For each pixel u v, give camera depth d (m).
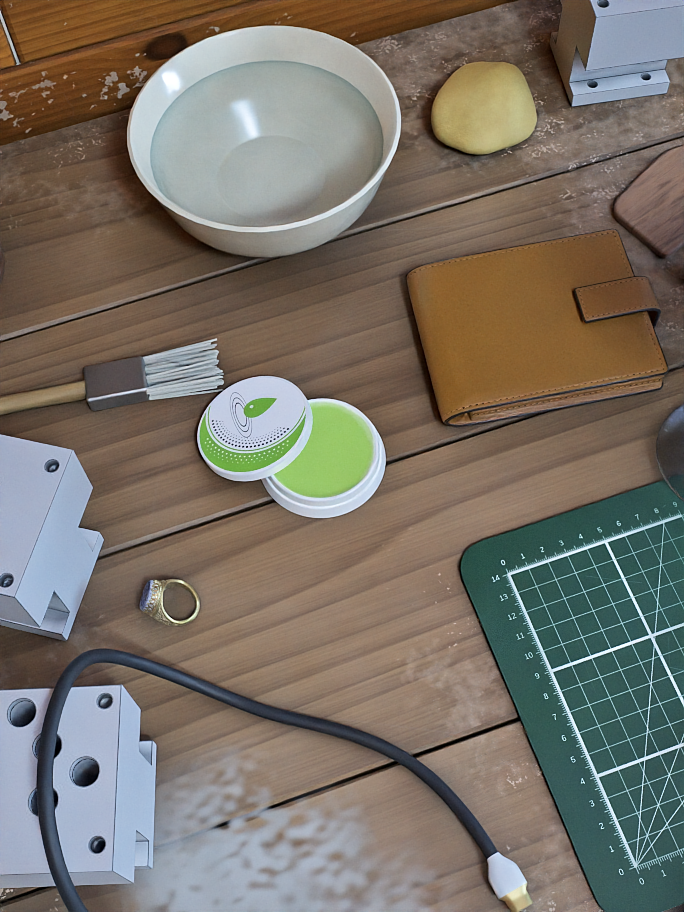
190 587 0.538
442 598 0.537
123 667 0.527
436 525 0.554
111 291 0.625
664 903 0.469
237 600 0.540
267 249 0.585
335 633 0.531
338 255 0.630
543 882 0.478
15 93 0.655
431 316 0.590
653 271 0.617
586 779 0.493
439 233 0.634
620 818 0.485
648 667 0.515
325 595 0.540
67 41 0.636
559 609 0.529
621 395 0.577
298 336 0.607
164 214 0.648
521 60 0.692
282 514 0.560
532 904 0.474
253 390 0.578
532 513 0.555
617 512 0.550
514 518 0.554
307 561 0.548
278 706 0.516
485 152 0.645
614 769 0.495
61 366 0.604
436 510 0.557
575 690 0.511
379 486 0.565
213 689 0.511
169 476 0.572
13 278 0.631
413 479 0.566
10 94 0.654
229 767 0.505
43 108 0.672
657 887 0.472
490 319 0.584
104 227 0.645
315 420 0.569
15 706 0.446
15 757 0.433
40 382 0.600
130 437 0.583
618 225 0.632
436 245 0.630
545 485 0.561
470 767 0.501
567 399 0.573
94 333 0.613
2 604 0.477
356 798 0.496
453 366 0.574
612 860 0.477
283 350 0.603
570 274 0.593
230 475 0.556
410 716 0.512
